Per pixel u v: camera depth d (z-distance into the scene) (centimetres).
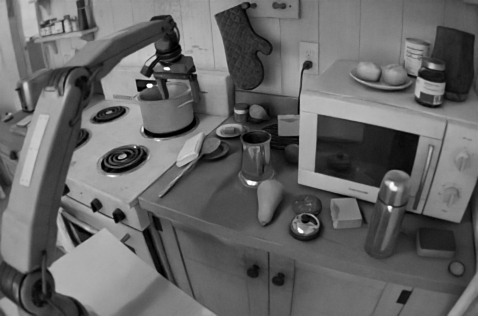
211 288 104.5
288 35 109.4
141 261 74.2
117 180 96.2
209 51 126.9
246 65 109.3
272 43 113.6
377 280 68.3
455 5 76.9
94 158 108.6
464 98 67.7
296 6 100.6
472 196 73.9
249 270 82.7
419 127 62.9
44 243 41.1
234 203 84.0
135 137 120.3
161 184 92.8
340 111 71.2
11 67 226.7
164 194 87.8
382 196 57.7
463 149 59.1
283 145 104.8
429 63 60.8
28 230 38.5
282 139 108.6
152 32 66.1
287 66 115.6
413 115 62.5
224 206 83.2
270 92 124.1
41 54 457.4
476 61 81.7
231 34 107.2
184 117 118.8
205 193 88.2
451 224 69.1
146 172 99.3
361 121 69.7
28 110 155.7
